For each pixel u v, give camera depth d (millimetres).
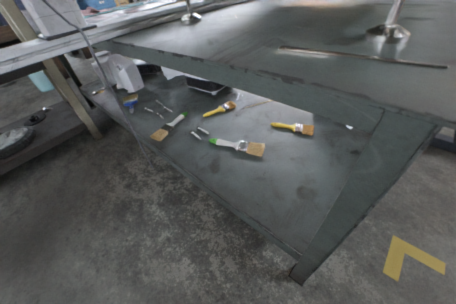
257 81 247
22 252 701
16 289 606
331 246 333
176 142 808
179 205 797
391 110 142
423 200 692
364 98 151
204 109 975
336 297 518
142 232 724
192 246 669
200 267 616
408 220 647
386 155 182
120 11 992
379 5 440
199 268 614
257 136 784
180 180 894
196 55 268
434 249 571
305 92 210
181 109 999
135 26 469
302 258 441
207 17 507
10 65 332
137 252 669
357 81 171
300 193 574
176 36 373
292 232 492
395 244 596
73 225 770
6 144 932
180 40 345
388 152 179
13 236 754
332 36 279
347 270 563
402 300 493
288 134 774
